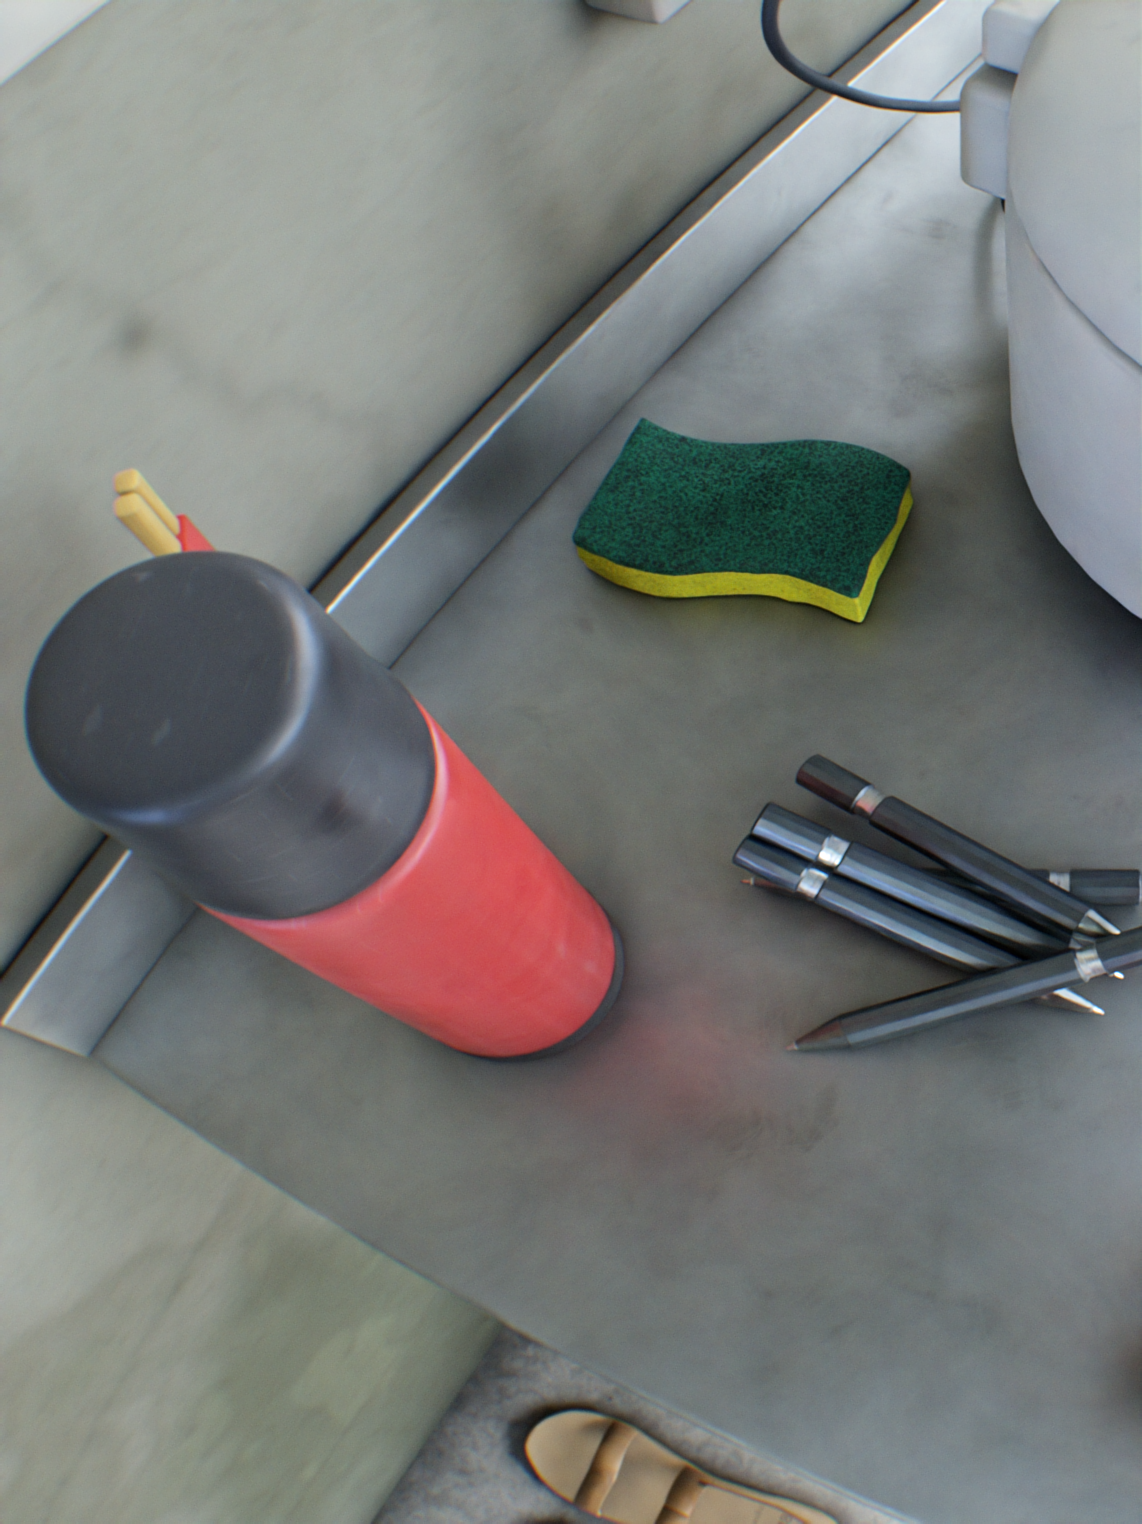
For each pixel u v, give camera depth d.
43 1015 0.444
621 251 0.596
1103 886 0.531
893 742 0.567
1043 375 0.483
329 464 0.496
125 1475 0.629
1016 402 0.543
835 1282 0.469
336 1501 0.941
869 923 0.513
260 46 0.367
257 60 0.369
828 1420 0.445
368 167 0.437
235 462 0.450
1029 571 0.606
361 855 0.317
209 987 0.496
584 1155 0.482
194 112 0.359
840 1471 0.436
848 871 0.512
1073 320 0.440
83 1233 0.534
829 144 0.669
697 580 0.576
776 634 0.585
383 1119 0.480
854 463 0.595
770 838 0.510
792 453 0.595
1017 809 0.557
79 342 0.364
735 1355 0.453
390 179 0.449
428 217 0.477
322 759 0.288
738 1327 0.458
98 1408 0.585
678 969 0.518
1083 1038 0.517
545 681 0.568
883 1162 0.490
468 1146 0.479
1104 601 0.602
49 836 0.438
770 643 0.583
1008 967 0.504
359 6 0.393
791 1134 0.493
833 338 0.657
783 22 0.606
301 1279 0.751
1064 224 0.415
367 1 0.394
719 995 0.515
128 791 0.266
